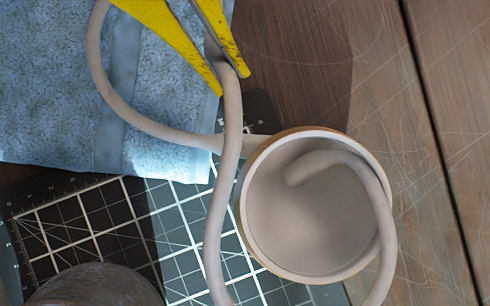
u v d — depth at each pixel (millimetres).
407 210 482
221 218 357
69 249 482
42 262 482
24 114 470
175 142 453
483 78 484
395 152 484
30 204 483
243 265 480
